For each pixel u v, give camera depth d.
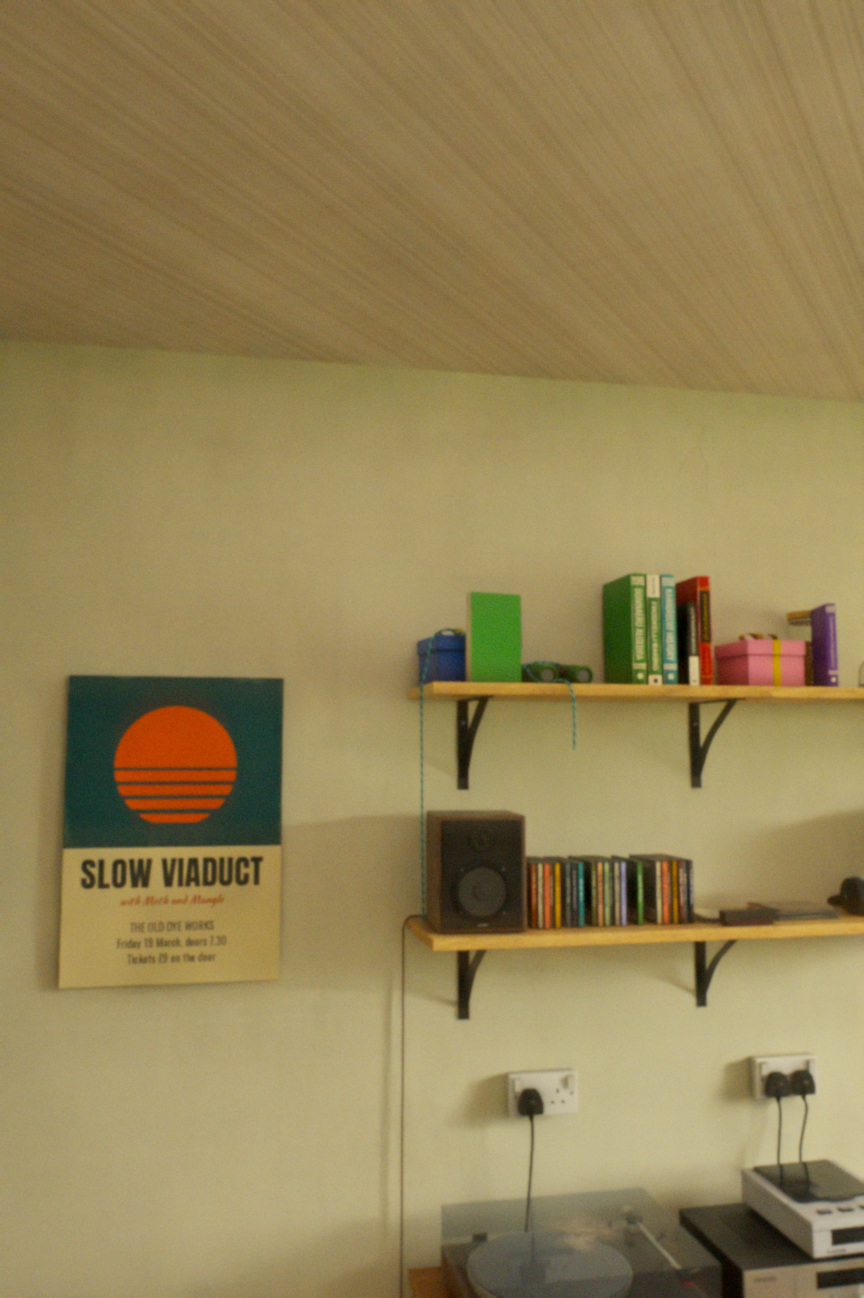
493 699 2.230
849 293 1.951
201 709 2.151
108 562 2.165
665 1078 2.287
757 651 2.216
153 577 2.180
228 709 2.162
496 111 1.396
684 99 1.369
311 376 2.292
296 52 1.277
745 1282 1.881
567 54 1.280
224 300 1.984
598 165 1.525
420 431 2.329
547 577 2.353
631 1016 2.286
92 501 2.172
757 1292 1.884
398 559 2.289
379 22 1.224
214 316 2.058
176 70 1.310
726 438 2.478
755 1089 2.300
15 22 1.221
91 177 1.556
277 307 2.016
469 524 2.329
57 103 1.376
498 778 2.282
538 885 2.076
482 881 2.018
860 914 2.227
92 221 1.686
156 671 2.162
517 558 2.343
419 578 2.294
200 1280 2.057
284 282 1.908
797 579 2.477
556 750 2.315
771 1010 2.352
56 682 2.120
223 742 2.153
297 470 2.265
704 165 1.524
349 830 2.207
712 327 2.110
